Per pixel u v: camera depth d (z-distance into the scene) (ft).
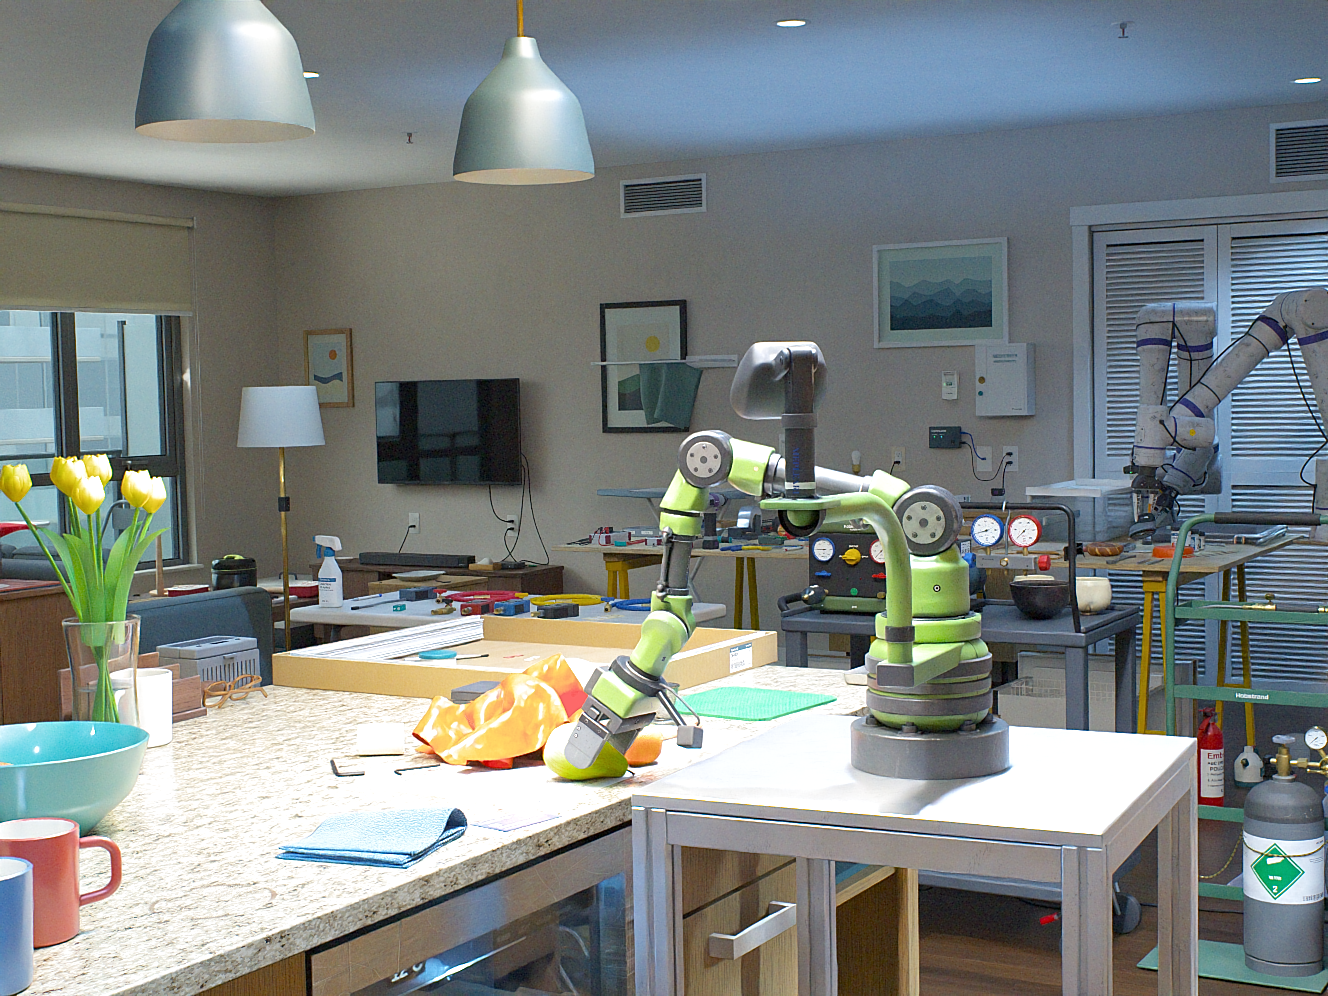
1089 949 5.827
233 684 9.195
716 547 21.601
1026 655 23.287
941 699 6.647
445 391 32.470
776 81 22.521
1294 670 25.803
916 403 28.301
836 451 29.037
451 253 32.578
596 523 31.400
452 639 10.938
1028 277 27.273
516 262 31.888
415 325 33.085
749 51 20.456
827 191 28.828
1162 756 6.926
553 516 31.838
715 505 21.570
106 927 5.356
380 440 33.280
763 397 5.784
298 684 9.651
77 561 7.408
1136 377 26.725
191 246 32.807
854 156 28.559
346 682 9.485
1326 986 13.697
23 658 21.651
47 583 22.099
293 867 5.991
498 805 6.823
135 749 6.384
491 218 32.095
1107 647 27.129
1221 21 19.286
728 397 29.952
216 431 33.403
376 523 33.832
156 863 6.078
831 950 7.954
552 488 31.811
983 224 27.573
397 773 7.408
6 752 6.783
